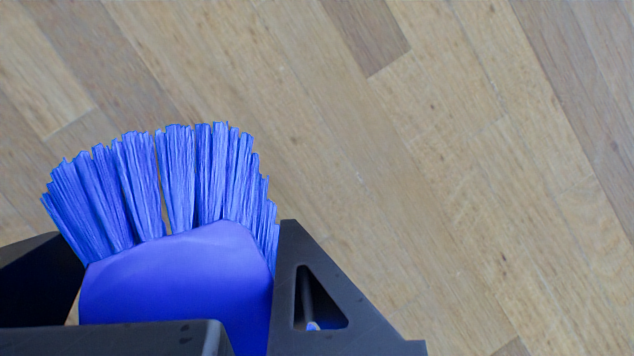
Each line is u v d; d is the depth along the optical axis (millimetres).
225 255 99
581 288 200
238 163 115
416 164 179
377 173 177
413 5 171
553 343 201
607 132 192
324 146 172
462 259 188
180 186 103
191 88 161
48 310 118
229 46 161
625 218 200
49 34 151
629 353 209
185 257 96
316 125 170
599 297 202
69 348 70
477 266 190
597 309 203
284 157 170
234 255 100
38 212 157
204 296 104
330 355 92
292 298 103
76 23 152
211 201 106
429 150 180
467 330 193
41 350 70
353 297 103
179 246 93
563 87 186
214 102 163
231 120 165
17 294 107
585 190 194
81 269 133
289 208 173
